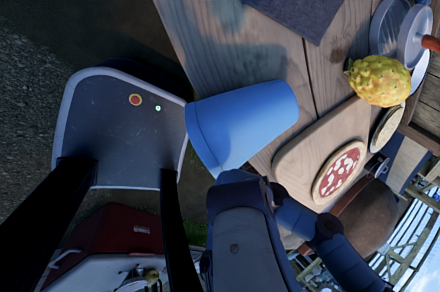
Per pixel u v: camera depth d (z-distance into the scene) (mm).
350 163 402
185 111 66
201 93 91
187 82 482
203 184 731
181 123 387
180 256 169
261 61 131
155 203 368
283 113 127
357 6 193
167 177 326
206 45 79
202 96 93
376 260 3370
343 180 425
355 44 234
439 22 370
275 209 62
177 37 54
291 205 67
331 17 167
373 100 228
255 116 103
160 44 281
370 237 774
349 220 789
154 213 349
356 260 57
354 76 220
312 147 246
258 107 106
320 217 72
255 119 103
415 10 201
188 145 580
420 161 1000
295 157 221
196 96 558
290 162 217
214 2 66
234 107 91
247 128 98
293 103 135
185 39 60
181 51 61
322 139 259
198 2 55
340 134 301
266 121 112
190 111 68
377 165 734
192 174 635
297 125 219
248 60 119
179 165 405
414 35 249
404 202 5318
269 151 193
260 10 100
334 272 51
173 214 249
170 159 357
